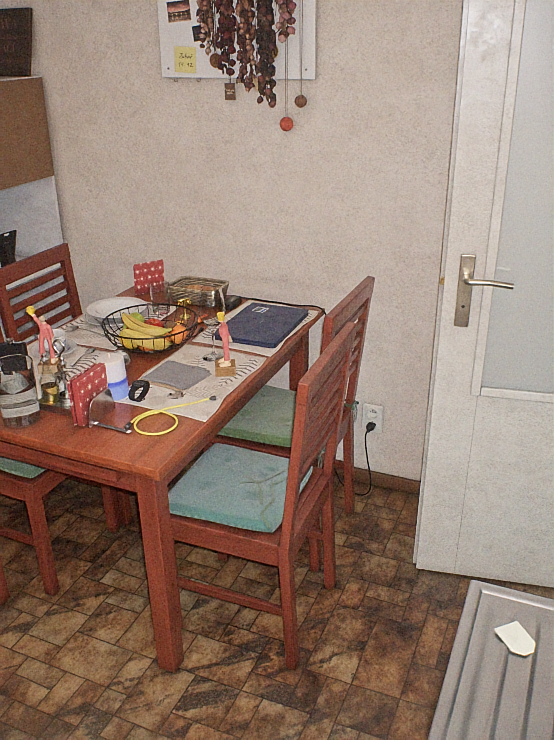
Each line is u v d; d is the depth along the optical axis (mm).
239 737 1831
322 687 1974
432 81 2178
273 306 2547
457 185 1846
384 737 1827
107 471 1744
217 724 1867
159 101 2565
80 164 2808
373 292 2542
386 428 2749
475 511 2254
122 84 2595
